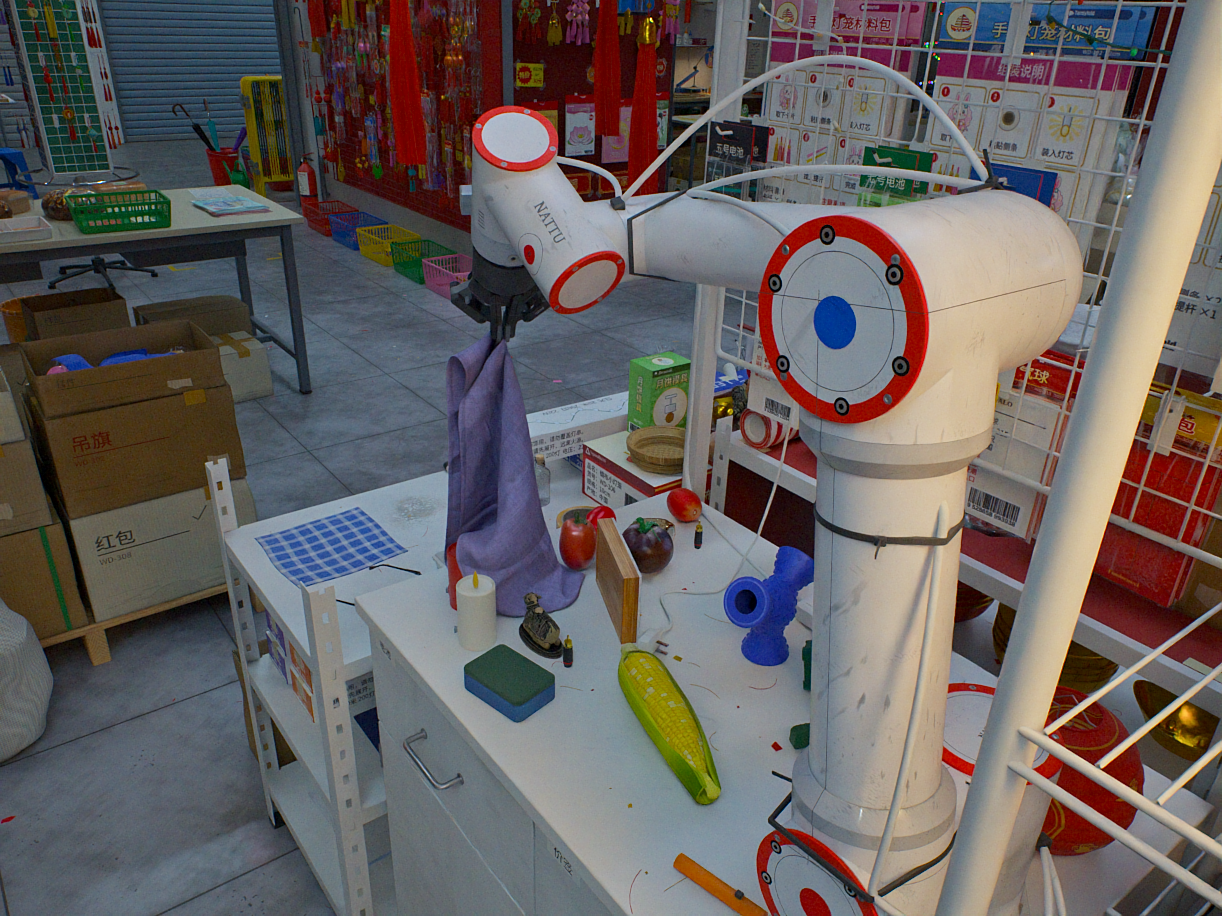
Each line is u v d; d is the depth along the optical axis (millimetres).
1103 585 1205
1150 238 348
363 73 6260
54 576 2281
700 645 1197
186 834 1950
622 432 1854
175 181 8392
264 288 5505
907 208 525
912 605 580
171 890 1830
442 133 5532
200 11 10297
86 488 2248
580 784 979
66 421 2165
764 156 1249
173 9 10139
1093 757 849
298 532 1685
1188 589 1138
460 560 1206
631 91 5863
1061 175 996
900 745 616
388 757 1372
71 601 2332
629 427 1847
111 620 2400
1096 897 875
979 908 507
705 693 1114
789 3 1224
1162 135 336
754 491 1711
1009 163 1039
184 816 1992
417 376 4319
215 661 2451
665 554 1312
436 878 1330
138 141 10418
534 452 1806
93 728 2219
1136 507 1016
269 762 2030
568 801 958
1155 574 1016
